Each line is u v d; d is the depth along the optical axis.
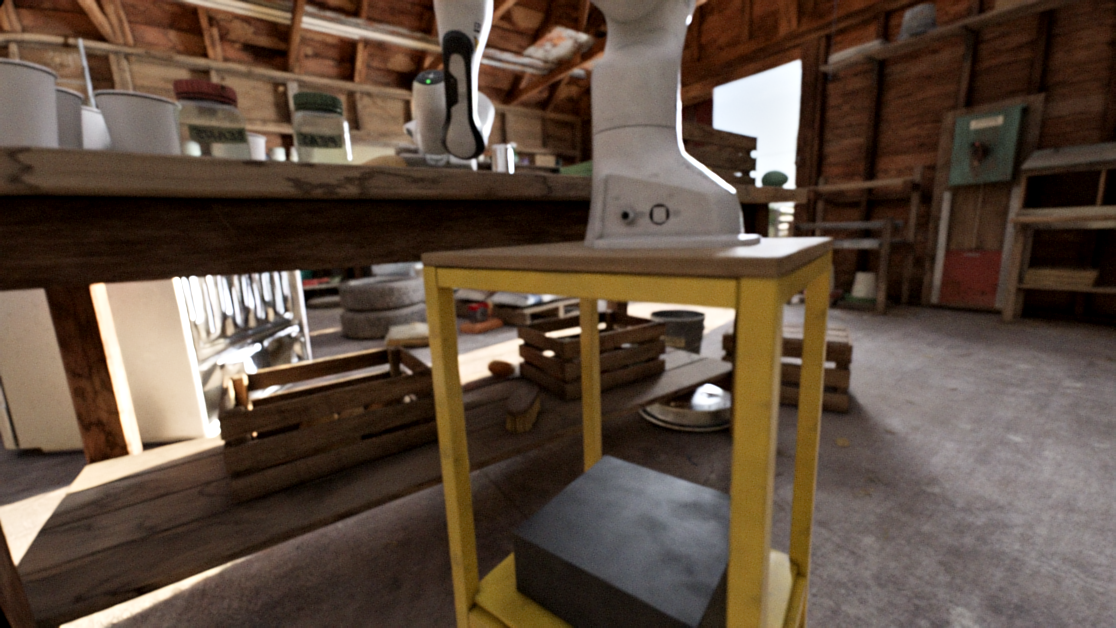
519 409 0.985
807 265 0.425
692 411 1.412
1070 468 1.165
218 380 1.556
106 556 0.649
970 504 1.030
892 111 3.385
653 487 0.721
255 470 0.780
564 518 0.651
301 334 2.137
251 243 0.568
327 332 3.150
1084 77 2.615
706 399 1.466
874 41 3.185
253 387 0.968
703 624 0.481
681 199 0.473
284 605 0.811
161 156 0.456
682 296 0.352
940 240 3.154
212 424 1.526
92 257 0.487
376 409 0.979
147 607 0.822
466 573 0.621
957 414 1.496
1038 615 0.743
